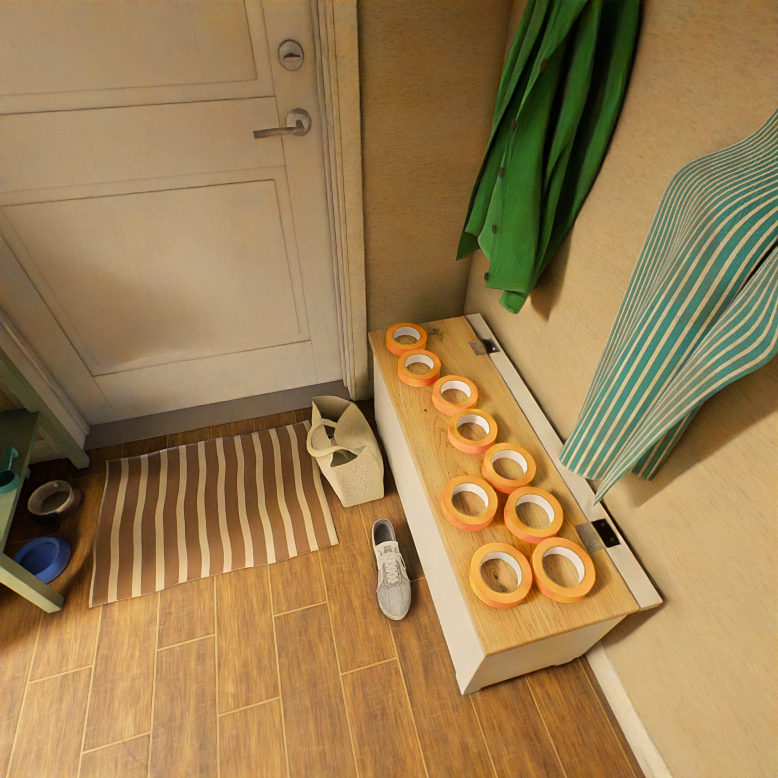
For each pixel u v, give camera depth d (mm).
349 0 967
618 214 860
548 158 886
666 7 694
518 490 1034
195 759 1111
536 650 999
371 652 1262
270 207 1347
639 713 1093
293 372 1821
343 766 1103
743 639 770
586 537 993
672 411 637
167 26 1017
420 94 1140
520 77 840
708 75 651
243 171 1265
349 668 1236
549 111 823
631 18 731
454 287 1591
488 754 1121
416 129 1195
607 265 913
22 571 1191
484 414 1177
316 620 1314
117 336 1516
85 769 1099
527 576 908
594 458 863
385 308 1579
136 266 1370
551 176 910
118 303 1437
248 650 1263
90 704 1182
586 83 778
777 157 514
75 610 1330
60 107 1073
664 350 679
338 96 1090
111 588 1363
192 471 1629
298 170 1293
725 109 637
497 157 930
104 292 1401
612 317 926
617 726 1159
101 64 1034
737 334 535
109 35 1004
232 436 1727
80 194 1206
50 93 1051
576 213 964
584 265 980
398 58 1075
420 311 1628
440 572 1141
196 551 1438
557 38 742
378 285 1505
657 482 891
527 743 1135
